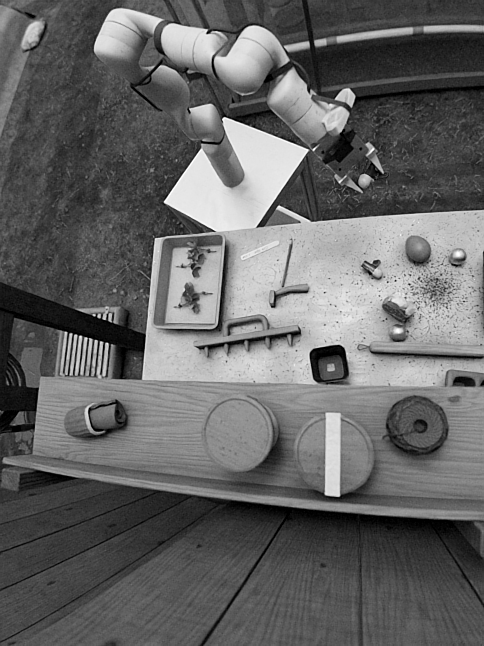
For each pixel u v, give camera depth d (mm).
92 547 1012
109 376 2061
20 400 1266
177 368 1104
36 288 2490
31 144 2819
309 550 577
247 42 511
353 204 1928
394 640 327
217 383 612
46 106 2866
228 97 2146
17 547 905
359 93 1954
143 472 605
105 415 618
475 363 871
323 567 511
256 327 1054
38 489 1376
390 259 977
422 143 1874
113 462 643
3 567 793
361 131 1988
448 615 366
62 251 2476
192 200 1354
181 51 567
